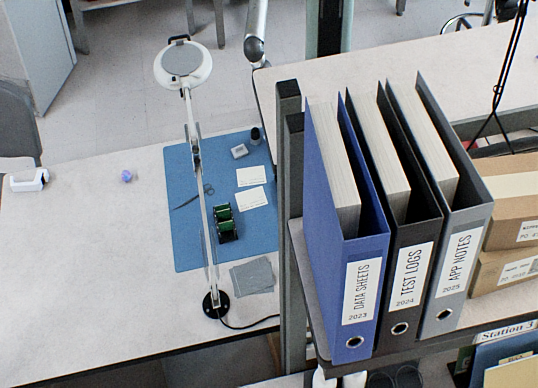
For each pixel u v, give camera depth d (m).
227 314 1.957
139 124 3.659
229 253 2.087
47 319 1.973
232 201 2.214
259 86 1.648
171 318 1.957
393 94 1.138
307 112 1.135
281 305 1.798
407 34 4.031
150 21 4.225
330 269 1.087
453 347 1.286
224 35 3.953
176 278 2.041
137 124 3.659
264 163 2.312
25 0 3.381
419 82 1.170
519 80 1.620
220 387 2.487
